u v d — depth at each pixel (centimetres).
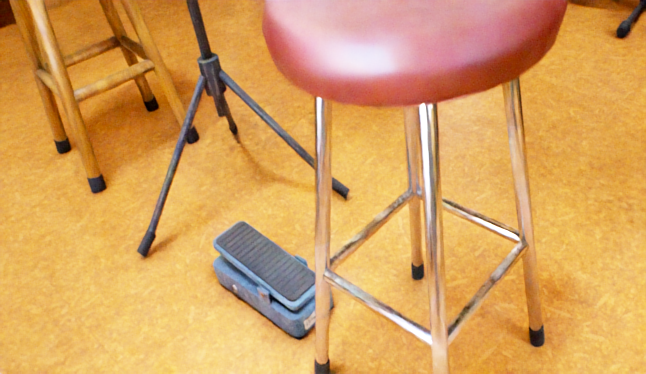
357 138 133.6
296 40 47.5
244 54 173.4
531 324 84.2
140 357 92.6
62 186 130.8
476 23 44.3
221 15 198.6
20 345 97.0
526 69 48.8
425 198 55.3
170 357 92.0
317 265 73.2
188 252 110.1
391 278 100.0
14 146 146.2
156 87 162.9
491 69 45.7
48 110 134.4
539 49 48.4
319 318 78.6
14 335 98.8
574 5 176.3
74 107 118.6
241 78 161.9
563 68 148.3
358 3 48.6
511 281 96.8
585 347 85.8
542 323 85.6
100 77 171.3
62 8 219.7
